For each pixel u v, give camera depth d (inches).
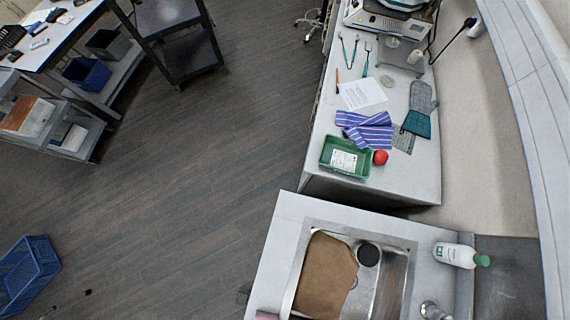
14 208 55.12
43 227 52.92
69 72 58.85
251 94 69.46
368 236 20.11
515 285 12.81
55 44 39.94
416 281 18.26
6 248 50.11
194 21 48.31
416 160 26.60
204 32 72.36
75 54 83.23
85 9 45.15
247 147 62.22
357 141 25.51
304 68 73.62
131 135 64.74
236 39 80.69
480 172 19.46
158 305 45.97
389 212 38.76
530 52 13.98
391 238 19.94
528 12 14.38
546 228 10.74
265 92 69.65
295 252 19.80
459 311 16.33
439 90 30.46
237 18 86.54
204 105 68.28
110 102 60.93
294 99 68.38
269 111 66.75
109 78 63.65
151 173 59.56
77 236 52.15
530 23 14.14
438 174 25.78
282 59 75.51
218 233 53.15
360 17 33.82
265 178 58.66
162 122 66.27
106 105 59.97
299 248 19.89
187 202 56.27
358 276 23.96
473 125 21.84
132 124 66.39
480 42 22.39
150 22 48.33
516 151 15.74
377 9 31.04
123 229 53.21
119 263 49.67
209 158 61.11
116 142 63.88
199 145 62.76
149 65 77.01
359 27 35.90
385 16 30.71
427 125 27.77
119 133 65.18
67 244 51.19
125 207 55.62
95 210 55.19
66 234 52.29
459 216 20.92
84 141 57.77
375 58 33.74
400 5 29.69
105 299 46.00
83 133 57.37
